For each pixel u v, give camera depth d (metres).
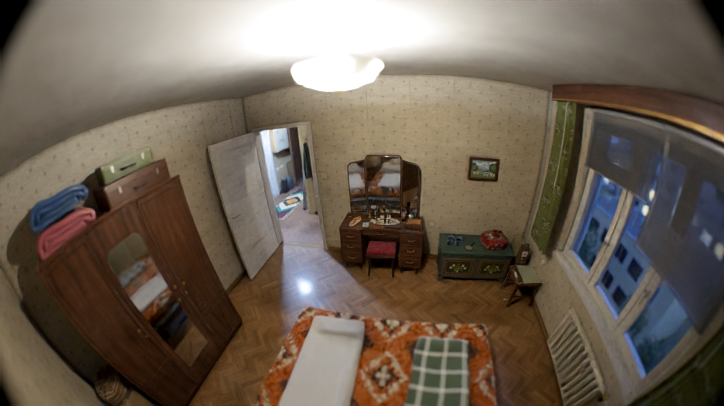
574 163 1.707
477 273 2.858
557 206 1.775
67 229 0.604
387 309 2.662
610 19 0.211
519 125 2.310
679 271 0.409
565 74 1.027
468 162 2.700
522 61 1.054
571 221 1.793
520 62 1.093
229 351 2.058
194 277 1.737
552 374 1.501
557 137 1.702
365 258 3.591
